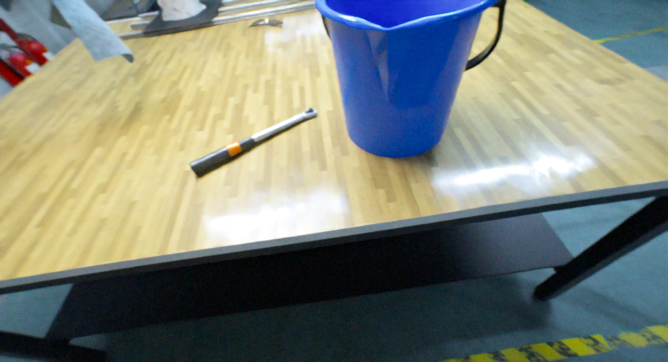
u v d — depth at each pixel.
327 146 0.598
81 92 0.900
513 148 0.535
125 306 0.967
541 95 0.627
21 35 2.317
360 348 1.007
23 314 1.244
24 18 2.550
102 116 0.789
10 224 0.558
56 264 0.484
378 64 0.403
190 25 1.129
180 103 0.785
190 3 1.171
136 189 0.582
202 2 1.303
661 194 0.509
